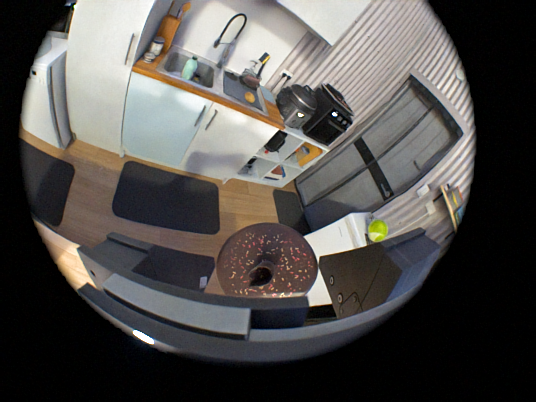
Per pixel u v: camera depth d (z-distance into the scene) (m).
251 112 1.083
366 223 1.147
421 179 1.025
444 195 0.698
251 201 1.796
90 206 0.884
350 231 1.057
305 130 1.552
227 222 1.486
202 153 1.340
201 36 1.135
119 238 0.054
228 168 1.526
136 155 1.355
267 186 2.075
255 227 0.138
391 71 1.482
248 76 1.248
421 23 0.968
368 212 1.296
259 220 1.685
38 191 0.581
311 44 1.288
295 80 1.529
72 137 1.048
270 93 1.489
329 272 0.090
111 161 1.203
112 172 1.157
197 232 1.260
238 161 1.469
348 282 0.061
